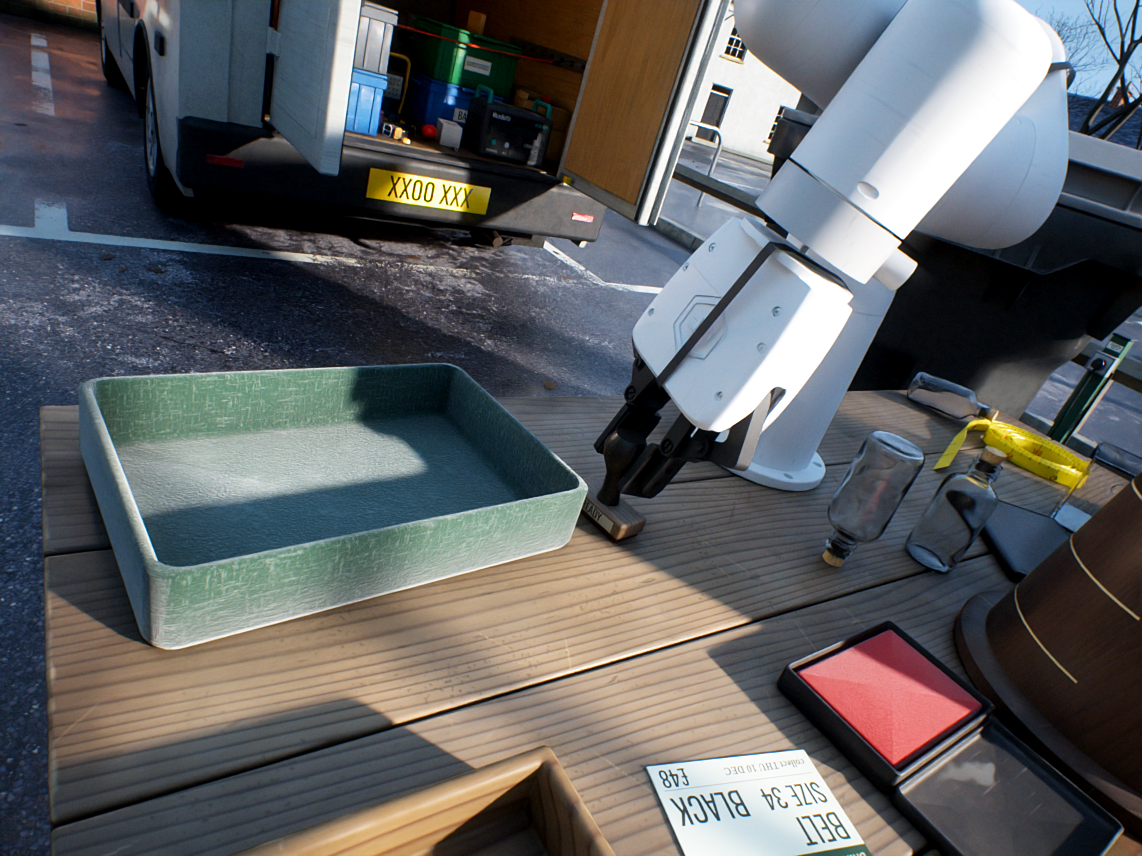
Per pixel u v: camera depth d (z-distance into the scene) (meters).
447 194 2.920
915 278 1.513
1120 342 3.273
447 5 4.421
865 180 0.351
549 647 0.374
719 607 0.443
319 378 0.471
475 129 3.120
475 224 3.065
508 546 0.411
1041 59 0.327
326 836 0.227
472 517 0.379
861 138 0.349
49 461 0.391
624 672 0.373
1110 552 0.410
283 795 0.269
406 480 0.459
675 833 0.300
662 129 2.608
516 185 3.063
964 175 0.502
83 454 0.389
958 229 0.535
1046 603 0.435
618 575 0.443
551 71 3.653
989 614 0.490
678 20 2.511
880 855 0.319
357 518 0.413
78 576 0.330
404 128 2.973
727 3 2.410
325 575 0.337
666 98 2.574
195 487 0.398
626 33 2.734
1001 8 0.317
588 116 2.942
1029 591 0.457
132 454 0.407
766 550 0.517
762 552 0.513
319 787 0.276
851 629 0.462
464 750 0.307
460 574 0.404
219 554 0.359
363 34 2.616
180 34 2.232
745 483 0.600
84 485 0.382
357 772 0.285
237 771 0.275
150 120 3.010
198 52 2.279
